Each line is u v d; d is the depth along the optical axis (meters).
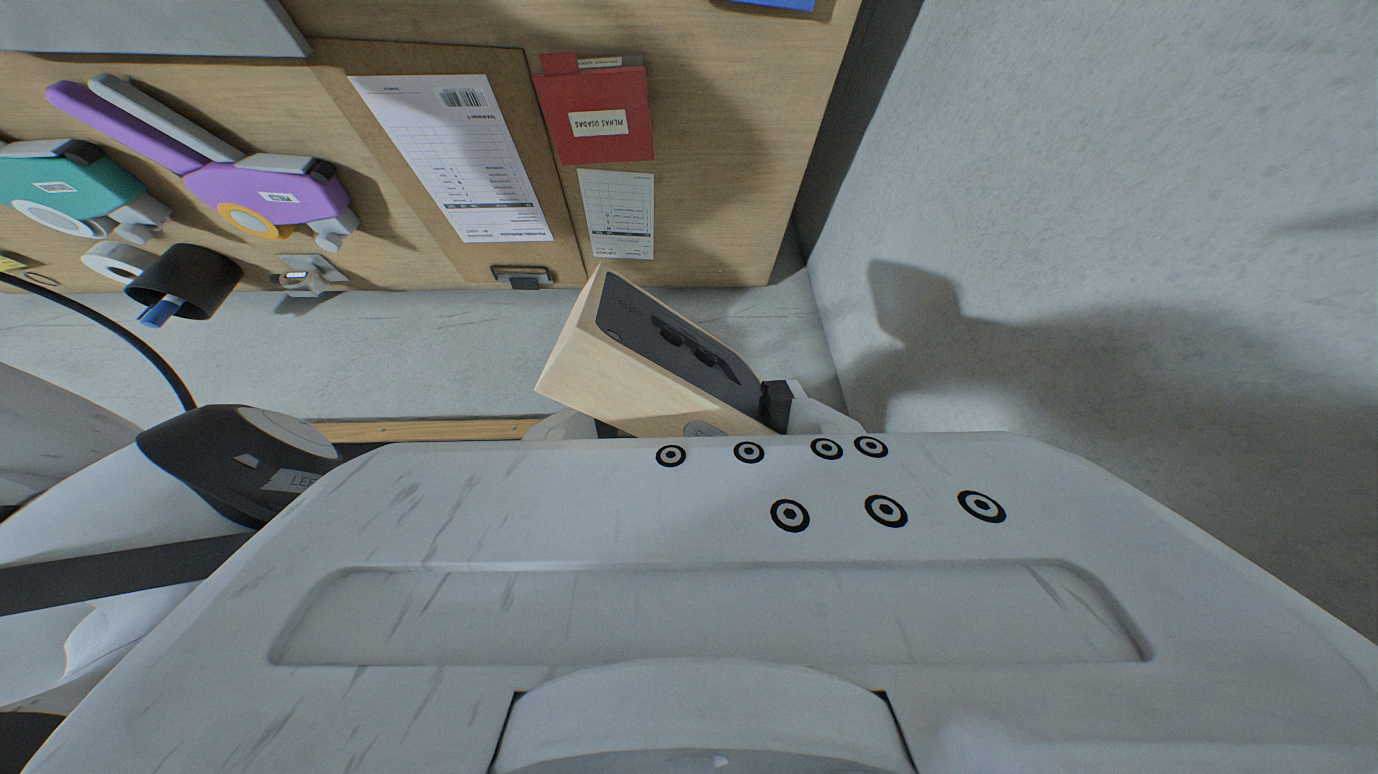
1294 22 0.149
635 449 0.089
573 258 0.568
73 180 0.401
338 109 0.376
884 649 0.052
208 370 0.556
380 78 0.349
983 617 0.055
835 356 0.577
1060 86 0.238
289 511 0.075
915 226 0.382
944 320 0.344
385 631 0.056
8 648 0.164
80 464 0.214
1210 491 0.175
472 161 0.424
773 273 0.688
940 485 0.076
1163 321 0.190
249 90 0.359
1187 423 0.182
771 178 0.460
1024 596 0.057
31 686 0.170
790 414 0.127
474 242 0.534
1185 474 0.183
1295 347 0.150
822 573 0.062
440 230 0.513
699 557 0.063
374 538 0.069
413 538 0.068
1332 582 0.142
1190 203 0.180
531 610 0.058
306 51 0.321
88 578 0.172
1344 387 0.139
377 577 0.064
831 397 0.549
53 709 0.104
